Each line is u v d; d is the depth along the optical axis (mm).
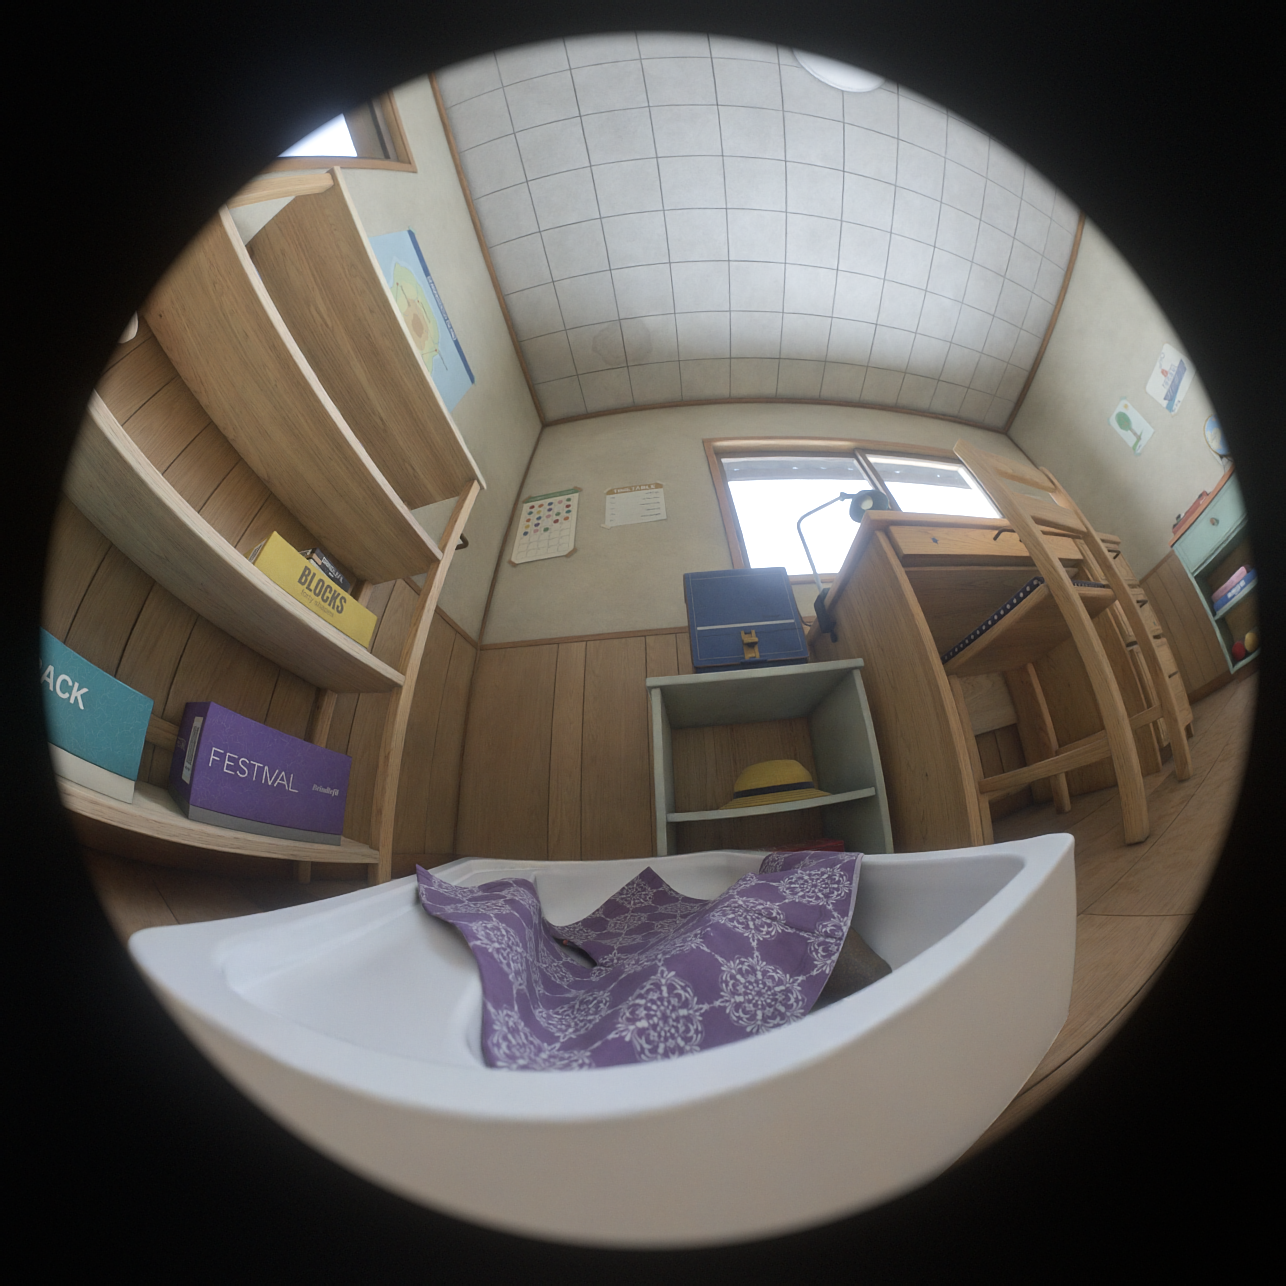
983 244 630
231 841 180
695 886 451
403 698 545
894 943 162
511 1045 74
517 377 1638
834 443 1693
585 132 514
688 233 1052
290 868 383
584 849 922
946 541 598
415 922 155
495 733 1121
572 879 425
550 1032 107
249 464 356
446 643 1087
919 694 543
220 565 223
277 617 329
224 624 326
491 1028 75
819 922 179
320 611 406
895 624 618
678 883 451
